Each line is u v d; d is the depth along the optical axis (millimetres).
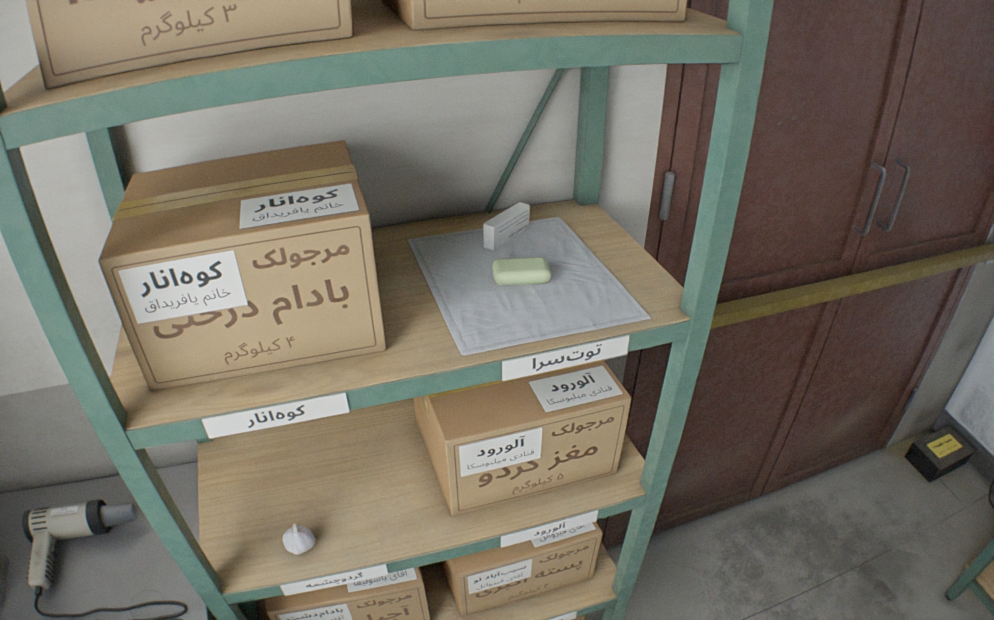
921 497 2129
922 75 1298
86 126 494
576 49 603
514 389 1055
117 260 640
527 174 1132
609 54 616
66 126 487
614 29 625
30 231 524
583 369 1096
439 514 1082
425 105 1000
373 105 973
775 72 1177
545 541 1258
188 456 1257
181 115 881
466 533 1050
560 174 1153
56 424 1106
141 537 1090
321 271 729
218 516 1056
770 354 1699
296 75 536
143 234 677
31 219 522
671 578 1929
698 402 1714
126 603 969
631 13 659
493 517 1078
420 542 1033
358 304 770
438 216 1126
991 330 2079
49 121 479
